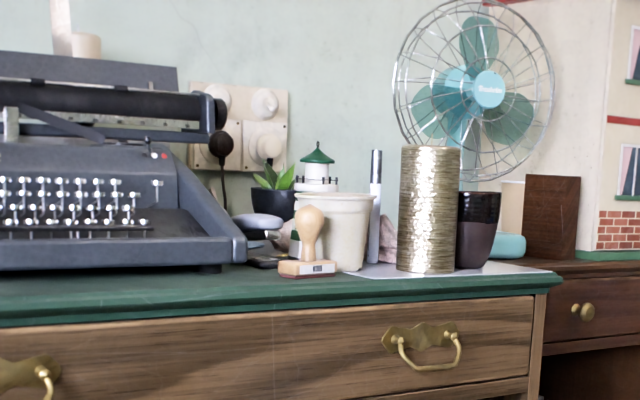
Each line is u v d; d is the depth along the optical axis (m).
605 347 1.598
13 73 1.075
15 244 0.818
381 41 1.646
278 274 0.986
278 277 0.961
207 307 0.870
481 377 1.105
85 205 0.982
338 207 1.000
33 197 0.948
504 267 1.162
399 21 1.661
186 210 1.029
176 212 1.017
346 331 0.973
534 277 1.115
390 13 1.646
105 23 1.350
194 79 1.451
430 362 1.052
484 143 1.760
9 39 1.275
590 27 1.527
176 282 0.886
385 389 1.020
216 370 0.889
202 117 1.170
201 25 1.440
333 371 0.972
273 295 0.897
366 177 1.684
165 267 1.001
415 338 1.029
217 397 0.895
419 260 1.049
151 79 1.179
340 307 0.967
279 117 1.542
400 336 1.016
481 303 1.082
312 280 0.950
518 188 1.599
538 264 1.447
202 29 1.442
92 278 0.886
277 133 1.536
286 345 0.931
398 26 1.662
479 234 1.105
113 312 0.815
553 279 1.132
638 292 1.619
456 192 1.050
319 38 1.570
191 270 0.985
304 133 1.589
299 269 0.951
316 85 1.584
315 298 0.932
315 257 0.974
